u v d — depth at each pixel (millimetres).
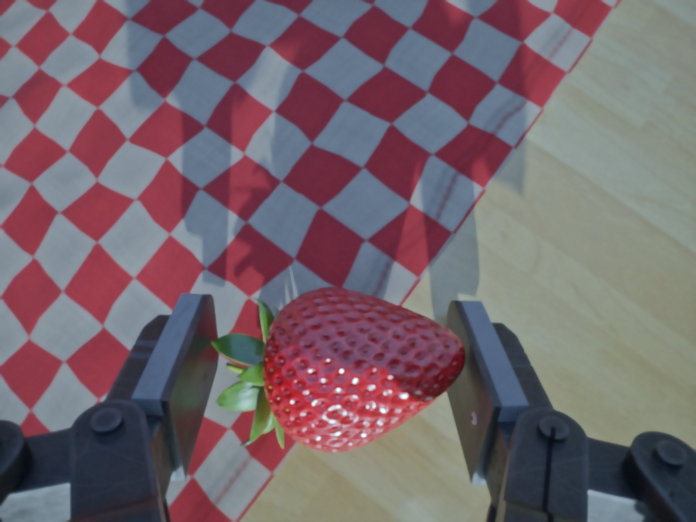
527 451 76
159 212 143
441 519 122
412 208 140
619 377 127
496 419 88
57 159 149
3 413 132
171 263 140
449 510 122
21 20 164
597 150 142
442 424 127
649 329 130
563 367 129
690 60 148
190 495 125
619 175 140
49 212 145
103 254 141
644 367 127
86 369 134
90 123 152
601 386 127
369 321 99
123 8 162
